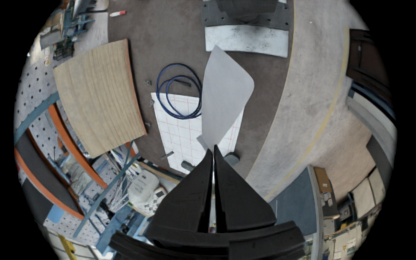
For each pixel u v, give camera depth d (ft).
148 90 1.297
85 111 0.943
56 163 4.918
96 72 0.855
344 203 3.412
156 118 1.535
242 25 0.561
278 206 4.982
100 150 1.306
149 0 0.583
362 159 1.768
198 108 1.172
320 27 1.101
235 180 0.182
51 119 0.554
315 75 2.043
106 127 1.266
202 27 0.706
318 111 2.523
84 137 1.040
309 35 1.483
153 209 2.903
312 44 1.592
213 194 2.047
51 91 4.371
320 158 3.263
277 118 3.343
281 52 0.570
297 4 1.039
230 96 0.432
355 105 1.245
